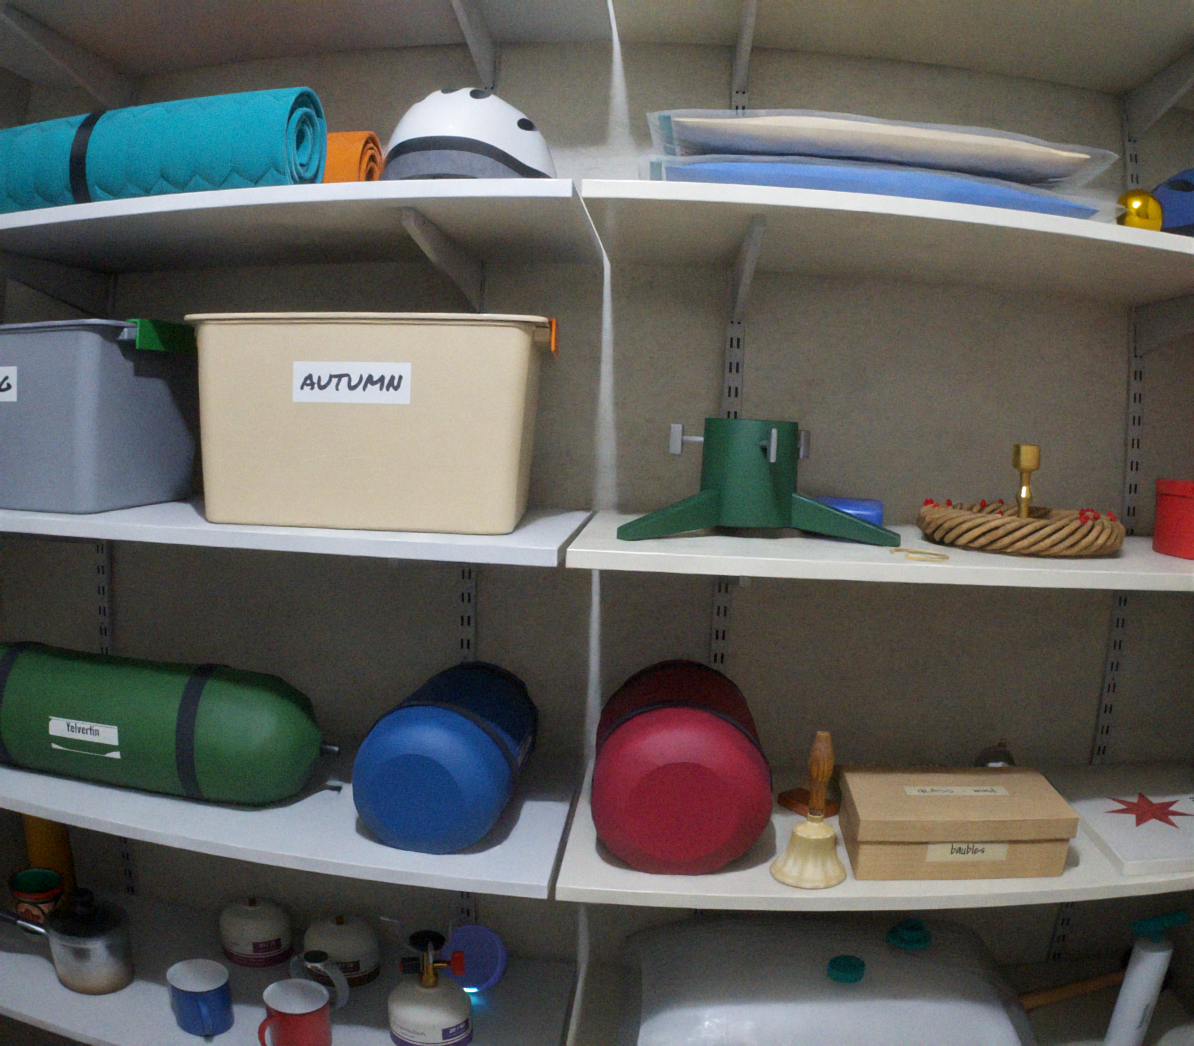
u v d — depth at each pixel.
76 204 0.970
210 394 0.947
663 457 1.302
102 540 1.363
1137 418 1.234
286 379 0.946
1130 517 1.247
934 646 1.298
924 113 1.230
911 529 1.203
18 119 1.303
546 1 1.103
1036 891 0.902
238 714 1.039
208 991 1.064
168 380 1.127
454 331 0.941
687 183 0.865
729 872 0.977
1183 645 1.268
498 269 1.295
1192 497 0.971
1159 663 1.274
